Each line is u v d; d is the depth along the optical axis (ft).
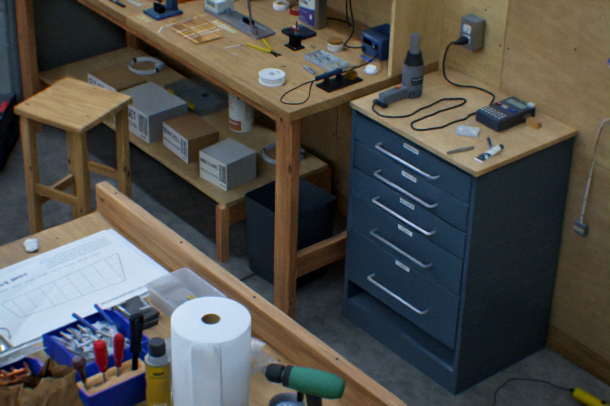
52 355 11.451
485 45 16.028
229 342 10.116
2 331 11.734
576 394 15.817
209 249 18.471
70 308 12.043
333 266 18.197
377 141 15.607
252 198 17.662
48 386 9.763
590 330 16.138
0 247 12.913
